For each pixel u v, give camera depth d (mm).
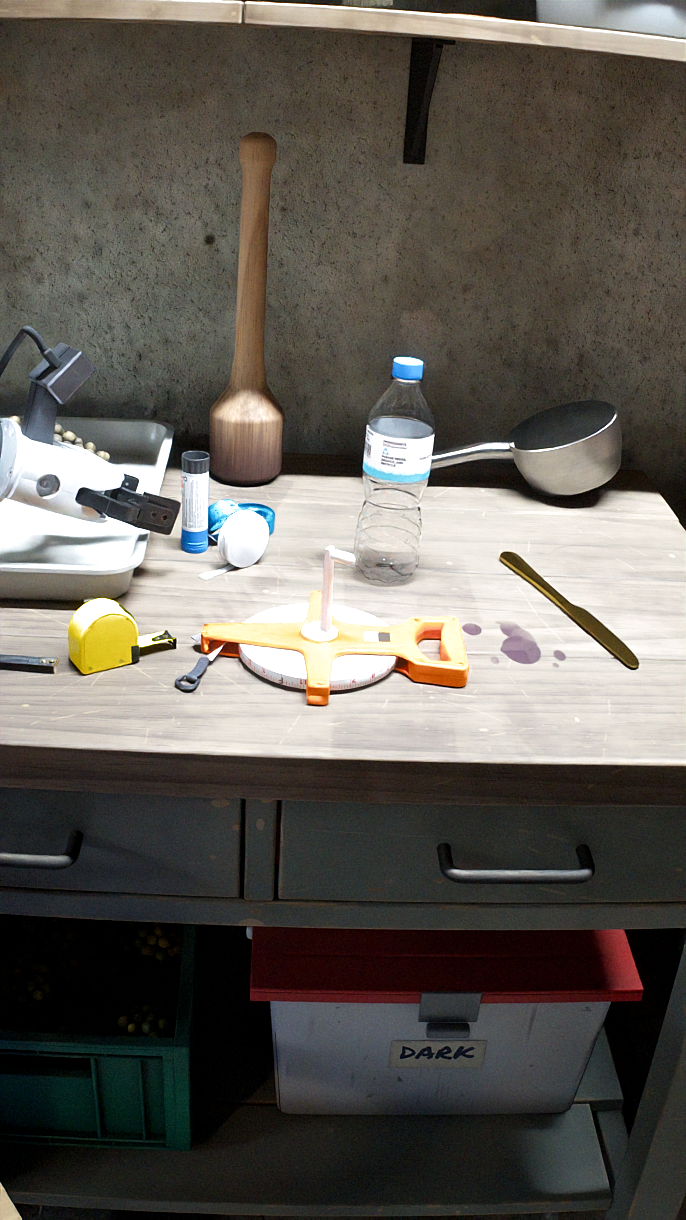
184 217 1328
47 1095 1163
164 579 1093
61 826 898
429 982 1164
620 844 931
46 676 920
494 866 933
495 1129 1262
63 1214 1322
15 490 968
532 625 1059
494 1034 1212
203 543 1148
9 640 967
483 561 1179
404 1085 1245
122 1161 1184
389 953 1195
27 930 1358
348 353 1402
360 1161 1211
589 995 1168
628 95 1296
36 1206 1327
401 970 1178
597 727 909
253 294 1253
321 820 906
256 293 1254
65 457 990
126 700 898
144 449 1379
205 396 1413
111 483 1016
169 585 1082
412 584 1120
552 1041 1223
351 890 935
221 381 1407
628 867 941
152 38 1246
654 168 1331
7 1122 1178
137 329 1376
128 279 1352
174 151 1297
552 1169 1213
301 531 1216
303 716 896
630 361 1422
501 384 1426
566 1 1085
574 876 894
